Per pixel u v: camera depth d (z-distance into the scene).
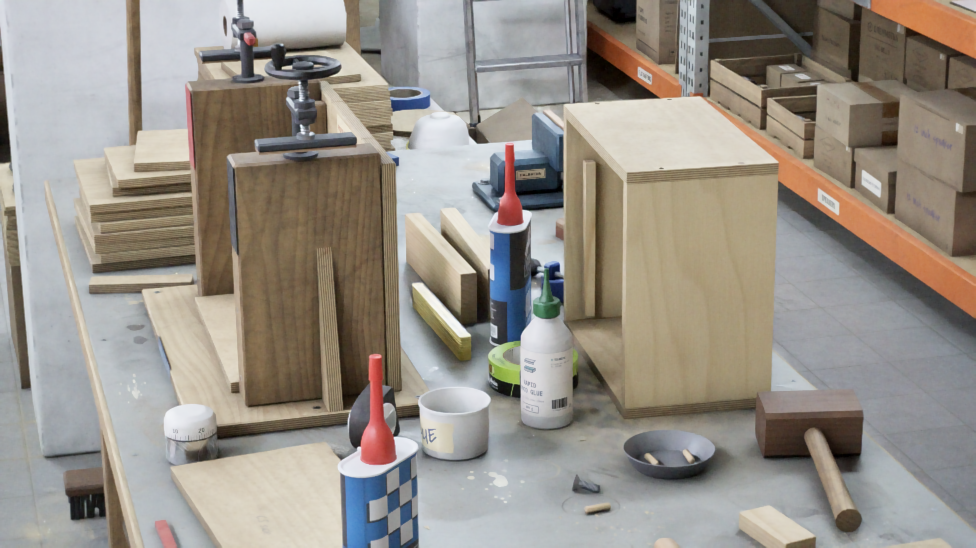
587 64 8.023
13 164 4.625
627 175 2.569
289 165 2.590
